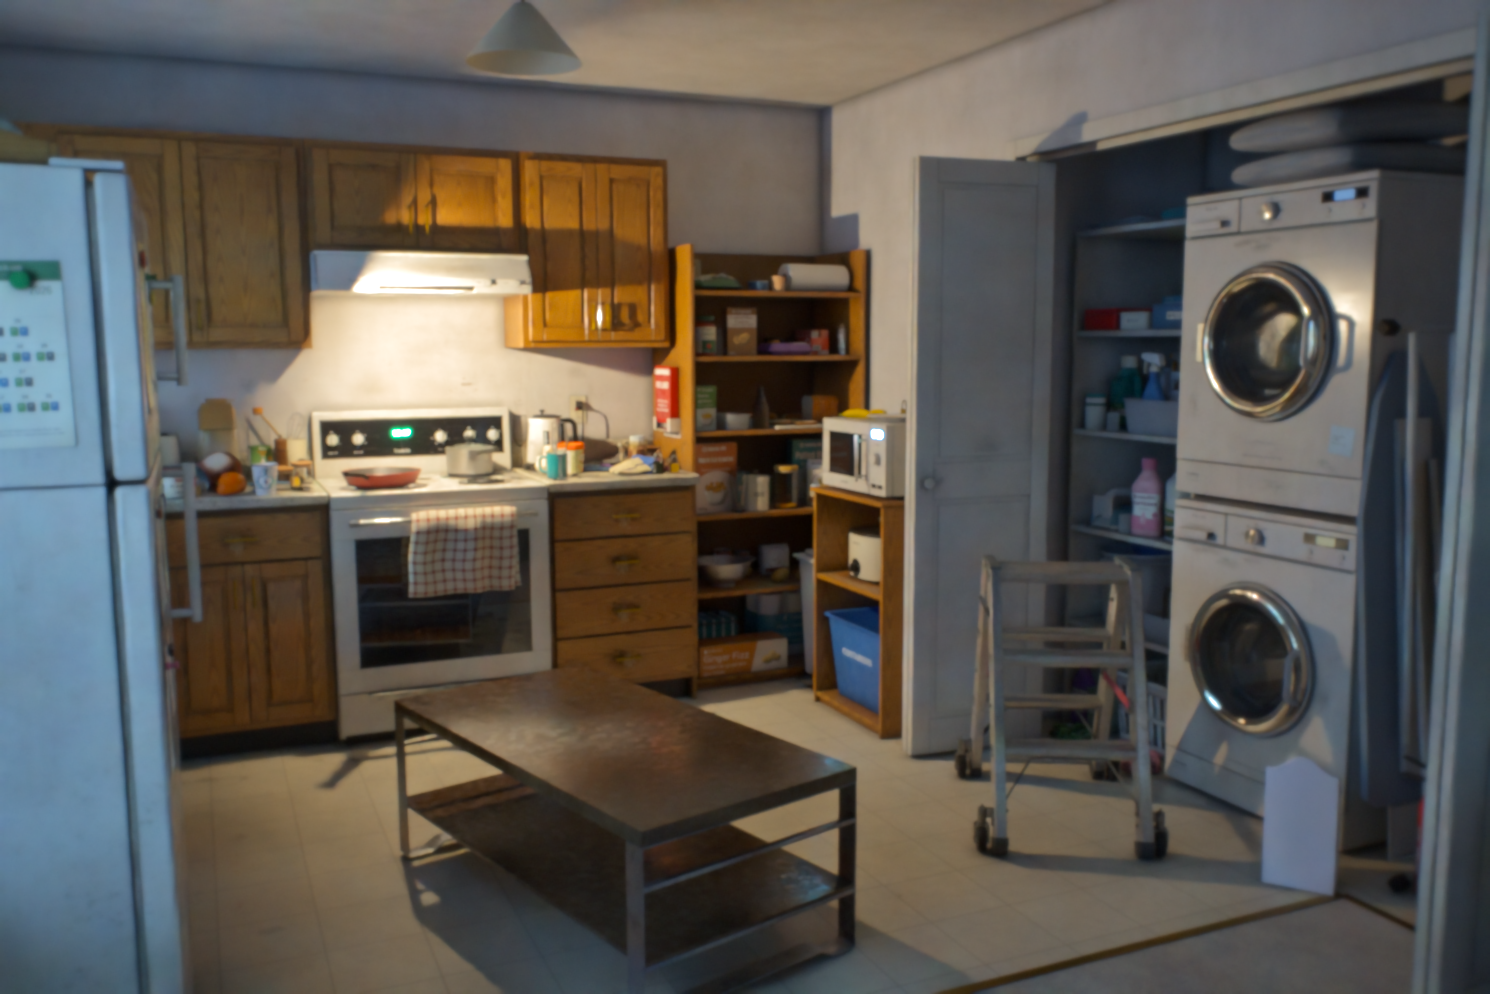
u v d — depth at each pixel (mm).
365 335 4834
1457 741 2367
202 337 4304
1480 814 2417
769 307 5498
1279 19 3211
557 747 2995
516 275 4572
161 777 2001
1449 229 3313
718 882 2891
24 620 1896
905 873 3322
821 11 3869
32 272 1848
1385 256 3228
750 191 5416
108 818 1976
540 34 3477
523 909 3121
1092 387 4499
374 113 4756
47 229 1851
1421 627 3228
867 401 5278
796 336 5452
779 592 5449
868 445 4455
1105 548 4560
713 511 5110
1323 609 3421
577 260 4811
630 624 4768
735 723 3178
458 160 4585
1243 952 2885
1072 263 4506
